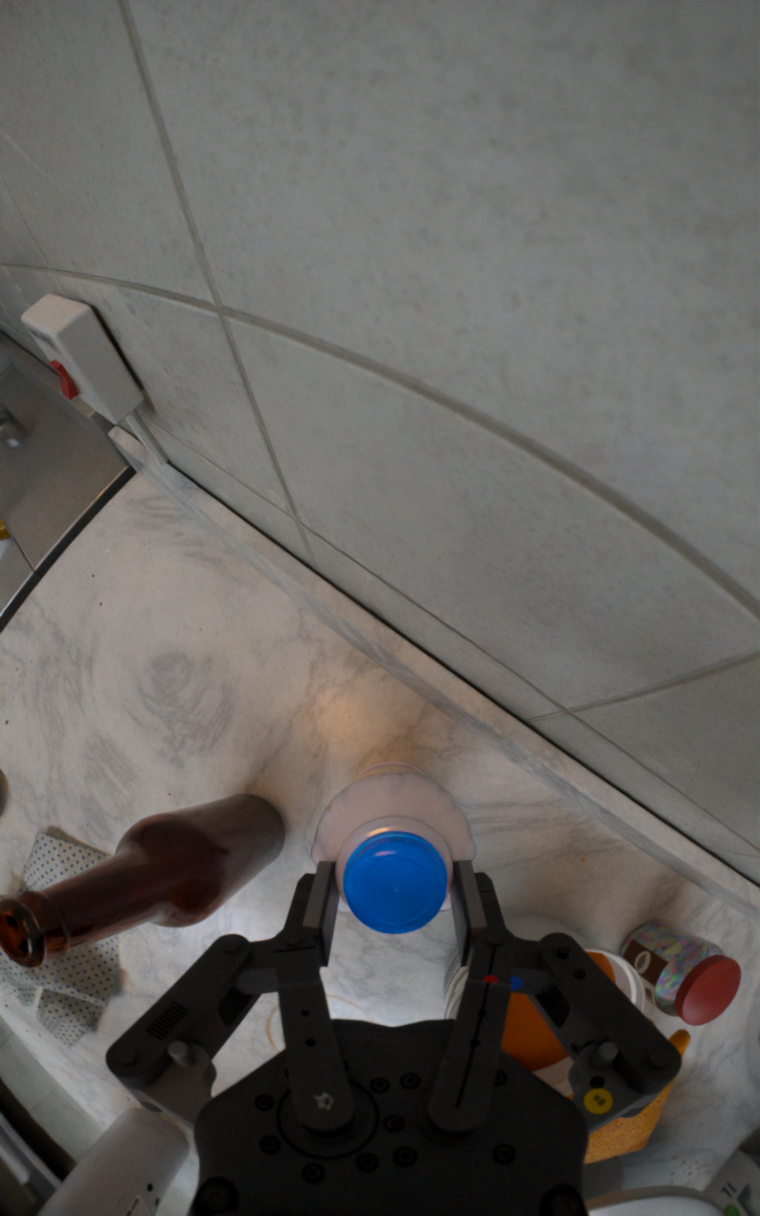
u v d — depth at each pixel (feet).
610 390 0.211
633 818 0.785
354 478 0.536
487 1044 0.180
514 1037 0.613
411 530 0.549
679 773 0.545
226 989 0.254
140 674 1.250
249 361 0.455
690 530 0.242
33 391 1.940
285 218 0.242
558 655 0.541
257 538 1.111
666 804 0.699
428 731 1.149
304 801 1.090
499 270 0.194
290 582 1.090
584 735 0.718
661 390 0.186
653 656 0.383
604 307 0.172
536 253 0.171
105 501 1.592
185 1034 0.194
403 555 0.633
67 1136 1.596
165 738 1.170
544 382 0.241
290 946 0.308
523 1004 0.653
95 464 1.620
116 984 0.838
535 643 0.562
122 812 1.080
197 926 0.943
